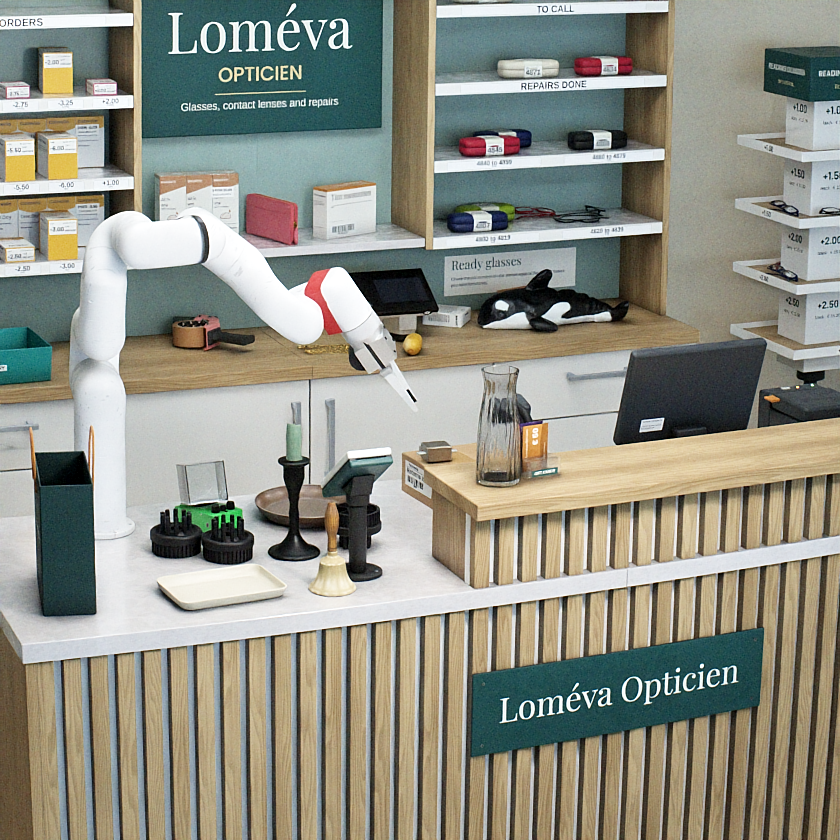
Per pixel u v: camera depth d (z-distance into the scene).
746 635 3.996
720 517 3.975
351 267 5.879
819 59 5.844
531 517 3.796
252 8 5.660
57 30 5.498
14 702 3.569
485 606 3.773
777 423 4.537
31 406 5.146
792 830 4.105
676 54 6.210
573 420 5.715
